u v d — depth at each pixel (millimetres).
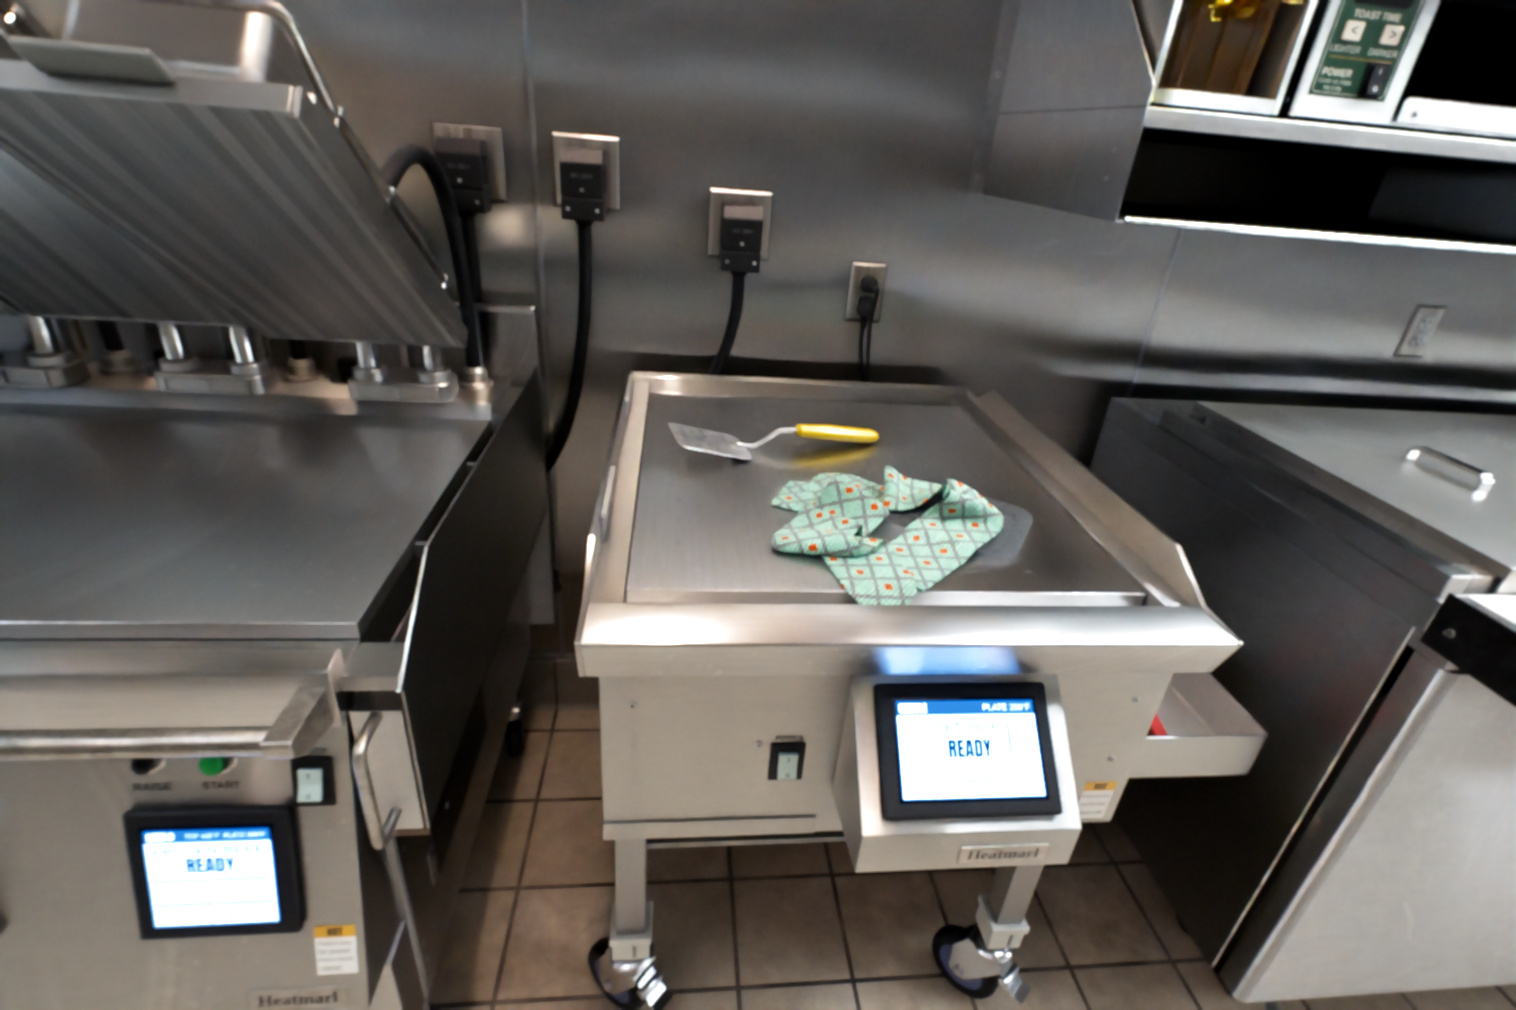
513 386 1388
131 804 730
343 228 778
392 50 1184
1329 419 1347
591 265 1314
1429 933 1131
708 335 1450
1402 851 1021
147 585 759
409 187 1277
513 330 1340
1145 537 900
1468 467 1090
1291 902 1073
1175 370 1590
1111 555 914
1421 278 1550
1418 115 949
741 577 808
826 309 1451
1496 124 965
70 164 671
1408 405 1692
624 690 760
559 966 1271
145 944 764
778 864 1484
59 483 934
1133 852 1578
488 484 1013
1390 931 1116
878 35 1244
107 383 1190
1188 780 1283
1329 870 1026
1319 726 1028
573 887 1405
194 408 1184
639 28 1205
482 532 987
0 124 617
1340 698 997
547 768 1656
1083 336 1532
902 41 1252
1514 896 1106
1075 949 1373
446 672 842
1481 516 992
